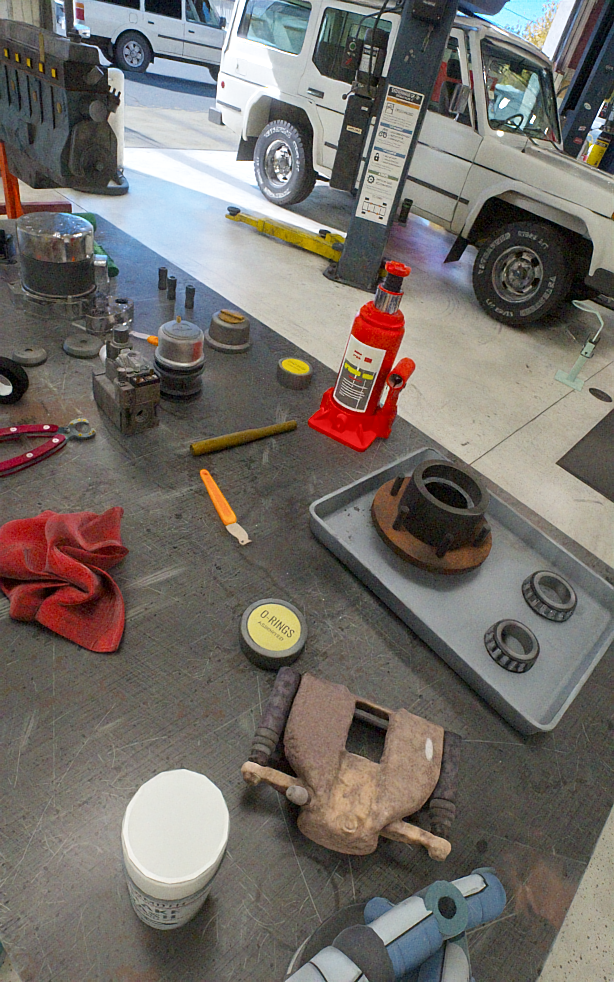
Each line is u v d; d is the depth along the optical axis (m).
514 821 0.509
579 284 4.796
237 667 0.570
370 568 0.663
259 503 0.762
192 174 5.403
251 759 0.440
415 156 3.938
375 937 0.160
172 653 0.565
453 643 0.652
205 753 0.497
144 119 7.225
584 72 4.792
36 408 0.808
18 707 0.488
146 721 0.507
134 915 0.394
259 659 0.566
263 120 5.043
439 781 0.456
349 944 0.158
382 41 2.958
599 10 10.190
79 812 0.437
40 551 0.583
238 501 0.756
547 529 0.865
